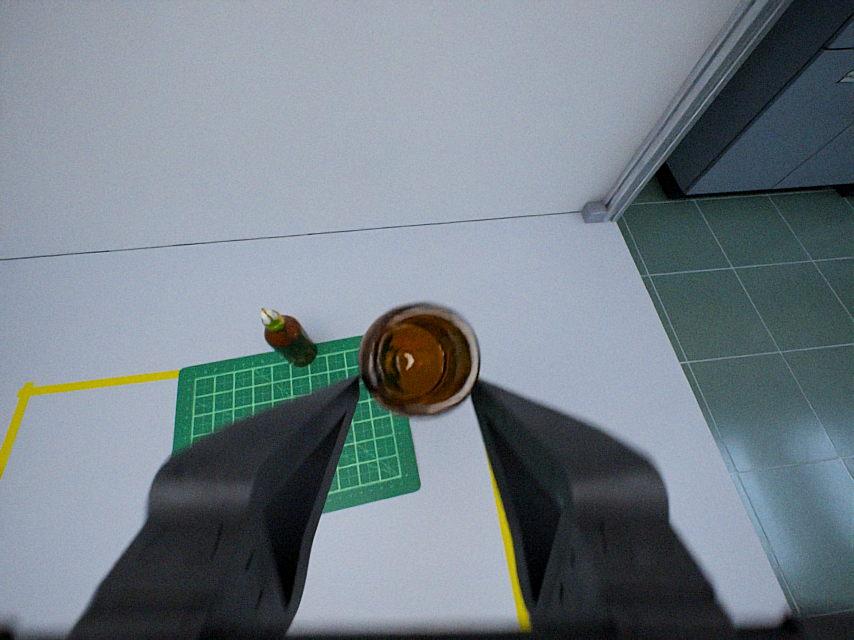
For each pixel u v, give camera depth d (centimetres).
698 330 141.1
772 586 40.0
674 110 44.5
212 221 52.8
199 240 56.2
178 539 6.1
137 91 35.3
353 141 43.7
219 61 33.8
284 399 46.6
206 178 45.7
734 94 133.0
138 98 35.9
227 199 49.4
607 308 54.5
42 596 37.3
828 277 154.4
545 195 57.4
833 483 118.5
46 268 53.9
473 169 50.4
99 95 35.1
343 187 50.2
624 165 53.6
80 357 48.3
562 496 7.1
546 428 8.7
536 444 8.2
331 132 42.2
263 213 52.7
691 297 147.5
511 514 10.0
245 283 54.1
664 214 166.4
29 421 44.6
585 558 6.2
